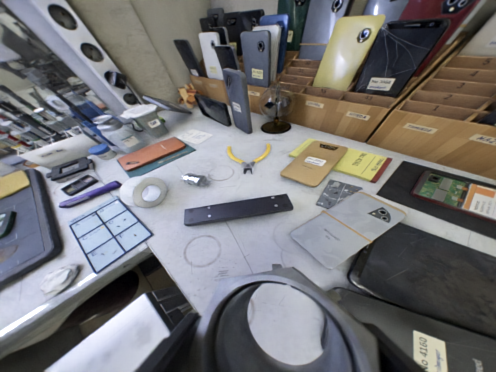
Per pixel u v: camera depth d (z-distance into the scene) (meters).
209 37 0.404
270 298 0.179
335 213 0.229
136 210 0.283
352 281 0.174
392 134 0.290
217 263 0.210
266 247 0.217
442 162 0.274
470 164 0.252
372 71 0.257
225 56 0.388
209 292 0.189
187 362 0.069
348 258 0.197
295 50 0.381
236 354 0.084
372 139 0.320
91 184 0.338
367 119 0.298
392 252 0.188
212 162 0.349
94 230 0.261
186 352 0.069
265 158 0.339
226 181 0.307
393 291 0.165
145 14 0.404
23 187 0.331
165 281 0.829
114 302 0.689
